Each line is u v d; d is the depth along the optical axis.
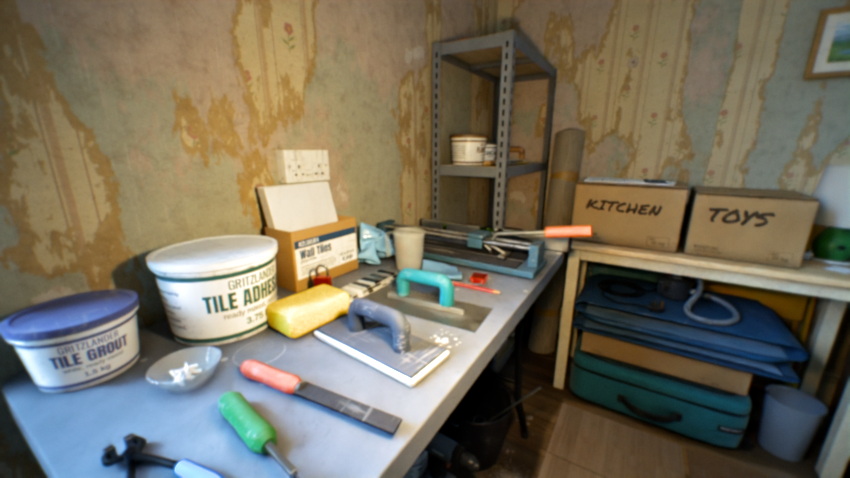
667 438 1.366
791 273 1.103
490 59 1.561
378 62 1.169
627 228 1.376
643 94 1.658
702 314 1.324
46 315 0.498
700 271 1.256
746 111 1.483
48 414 0.450
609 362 1.486
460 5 1.574
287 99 0.899
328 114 1.020
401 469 0.407
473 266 1.003
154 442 0.409
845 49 1.293
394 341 0.557
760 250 1.180
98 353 0.498
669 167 1.668
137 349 0.563
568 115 1.850
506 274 0.965
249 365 0.515
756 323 1.257
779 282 1.148
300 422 0.440
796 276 1.096
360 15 1.072
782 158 1.457
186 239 0.742
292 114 0.918
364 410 0.440
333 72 1.014
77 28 0.561
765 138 1.470
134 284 0.674
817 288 1.103
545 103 1.897
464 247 1.133
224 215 0.803
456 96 1.661
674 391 1.342
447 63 1.548
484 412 1.385
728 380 1.267
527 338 2.084
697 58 1.528
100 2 0.579
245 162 0.828
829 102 1.353
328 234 0.892
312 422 0.440
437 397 0.485
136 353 0.560
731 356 1.240
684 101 1.584
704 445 1.334
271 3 0.828
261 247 0.664
